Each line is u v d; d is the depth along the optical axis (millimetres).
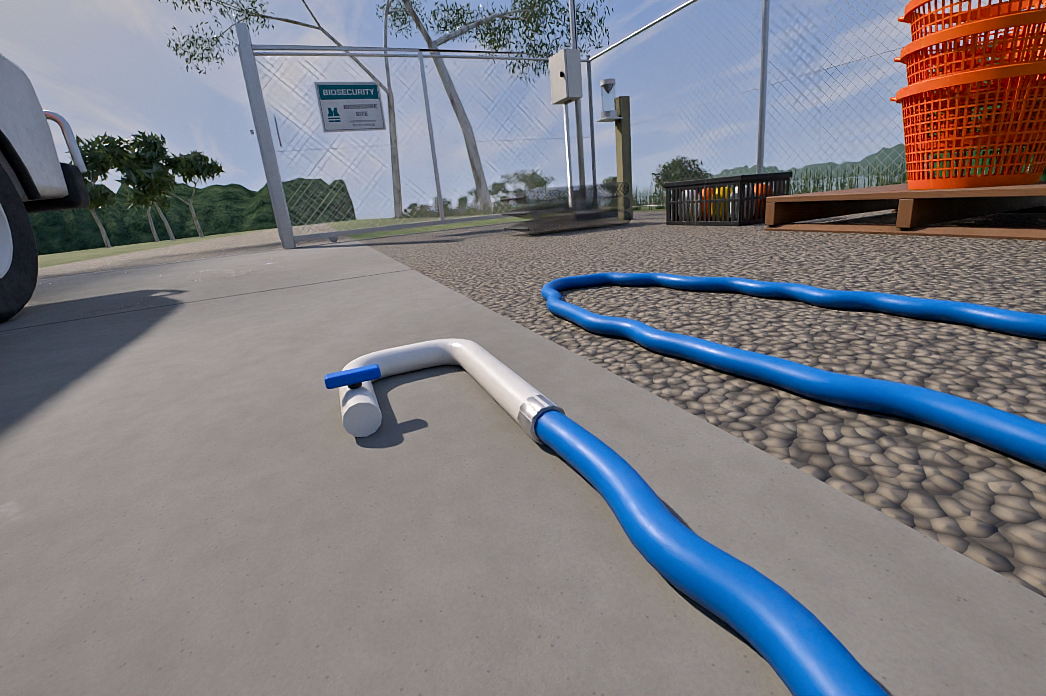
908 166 1672
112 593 294
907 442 380
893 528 289
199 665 240
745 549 286
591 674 219
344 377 499
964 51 1379
